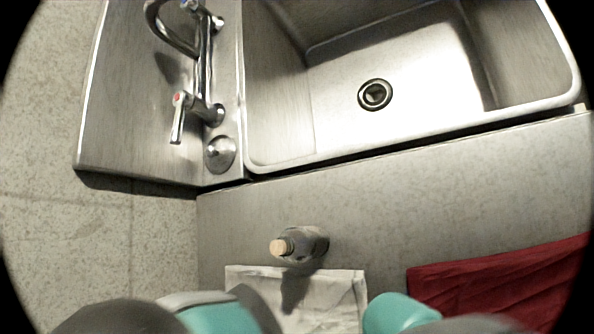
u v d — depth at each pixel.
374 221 0.310
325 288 0.299
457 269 0.240
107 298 0.294
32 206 0.242
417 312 0.092
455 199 0.274
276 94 0.550
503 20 0.383
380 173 0.316
